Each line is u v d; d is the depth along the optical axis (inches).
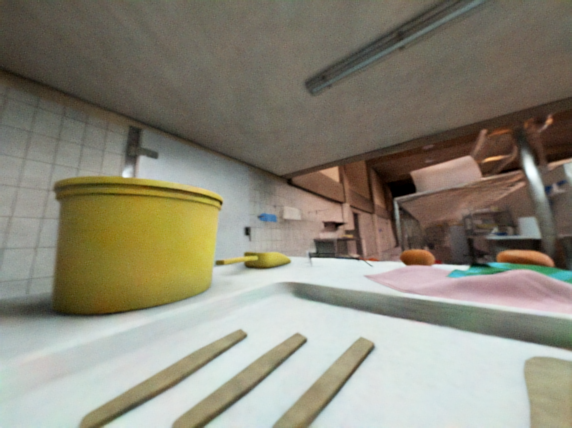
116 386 3.68
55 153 52.77
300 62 47.75
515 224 130.58
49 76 50.38
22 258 46.10
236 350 4.80
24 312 8.06
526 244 97.70
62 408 3.22
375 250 316.04
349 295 7.88
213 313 6.48
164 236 8.84
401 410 3.06
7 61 46.01
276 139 84.59
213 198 11.50
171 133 78.26
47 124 52.39
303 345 4.96
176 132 77.61
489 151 129.81
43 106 52.30
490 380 3.65
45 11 36.23
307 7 36.39
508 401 3.18
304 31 40.61
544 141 293.12
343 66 47.58
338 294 8.14
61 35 40.47
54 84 52.95
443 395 3.33
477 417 2.92
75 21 37.96
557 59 48.29
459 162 120.29
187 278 9.48
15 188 46.77
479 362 4.17
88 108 59.57
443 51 45.61
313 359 4.38
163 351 4.82
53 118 53.44
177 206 9.35
